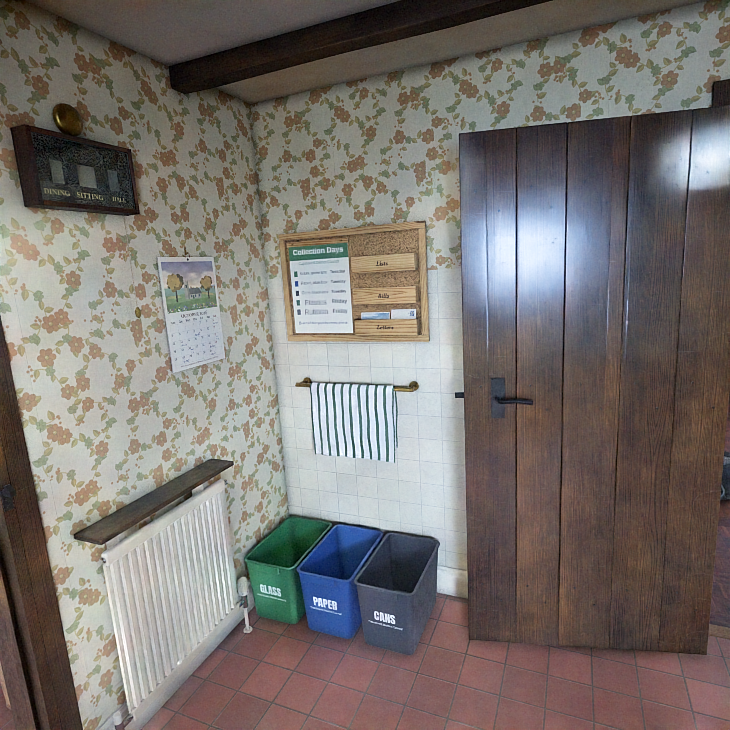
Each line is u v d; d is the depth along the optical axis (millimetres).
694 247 1611
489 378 1801
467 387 1820
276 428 2495
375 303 2134
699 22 1571
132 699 1601
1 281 1289
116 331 1614
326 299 2270
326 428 2314
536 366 1766
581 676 1830
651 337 1686
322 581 2038
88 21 1453
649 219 1615
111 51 1574
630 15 1618
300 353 2397
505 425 1826
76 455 1494
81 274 1496
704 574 1819
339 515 2498
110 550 1508
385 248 2113
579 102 1741
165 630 1725
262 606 2230
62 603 1463
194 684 1899
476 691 1793
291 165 2219
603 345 1716
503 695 1770
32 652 1379
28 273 1352
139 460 1711
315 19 1521
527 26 1651
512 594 1956
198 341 1954
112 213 1563
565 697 1747
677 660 1875
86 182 1491
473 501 1905
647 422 1744
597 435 1780
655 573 1847
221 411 2103
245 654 2034
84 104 1493
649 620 1887
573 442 1799
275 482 2497
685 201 1589
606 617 1913
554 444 1811
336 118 2095
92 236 1527
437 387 2158
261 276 2348
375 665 1938
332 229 2181
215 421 2069
